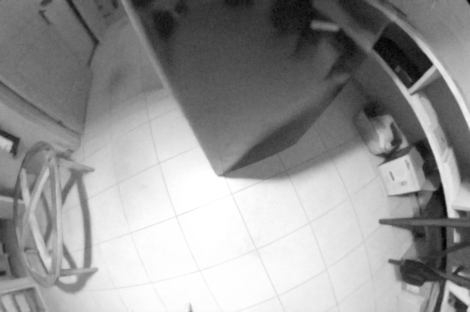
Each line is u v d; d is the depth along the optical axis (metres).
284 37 0.166
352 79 1.047
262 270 0.759
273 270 0.757
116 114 0.998
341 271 0.733
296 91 0.318
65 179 0.881
